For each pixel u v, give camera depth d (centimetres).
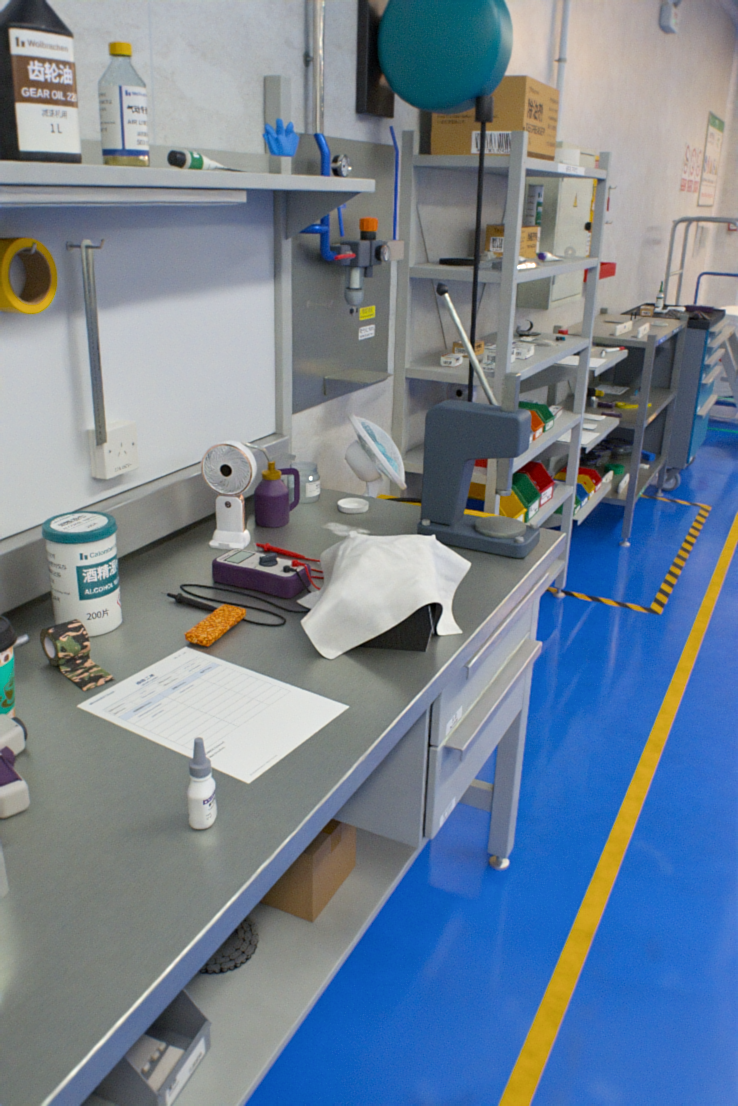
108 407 157.3
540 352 295.1
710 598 369.8
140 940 83.5
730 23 705.7
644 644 330.1
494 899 207.9
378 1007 178.9
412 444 286.6
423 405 288.7
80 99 141.0
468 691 158.6
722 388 659.9
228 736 115.5
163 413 171.0
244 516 176.6
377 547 141.3
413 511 199.2
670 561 407.0
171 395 172.1
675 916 203.9
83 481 155.3
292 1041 170.9
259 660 134.5
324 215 187.8
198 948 84.3
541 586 177.9
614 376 493.1
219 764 109.8
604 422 393.7
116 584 141.1
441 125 243.7
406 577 136.7
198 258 171.5
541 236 339.8
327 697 125.2
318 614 134.6
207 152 169.3
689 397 479.0
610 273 442.8
